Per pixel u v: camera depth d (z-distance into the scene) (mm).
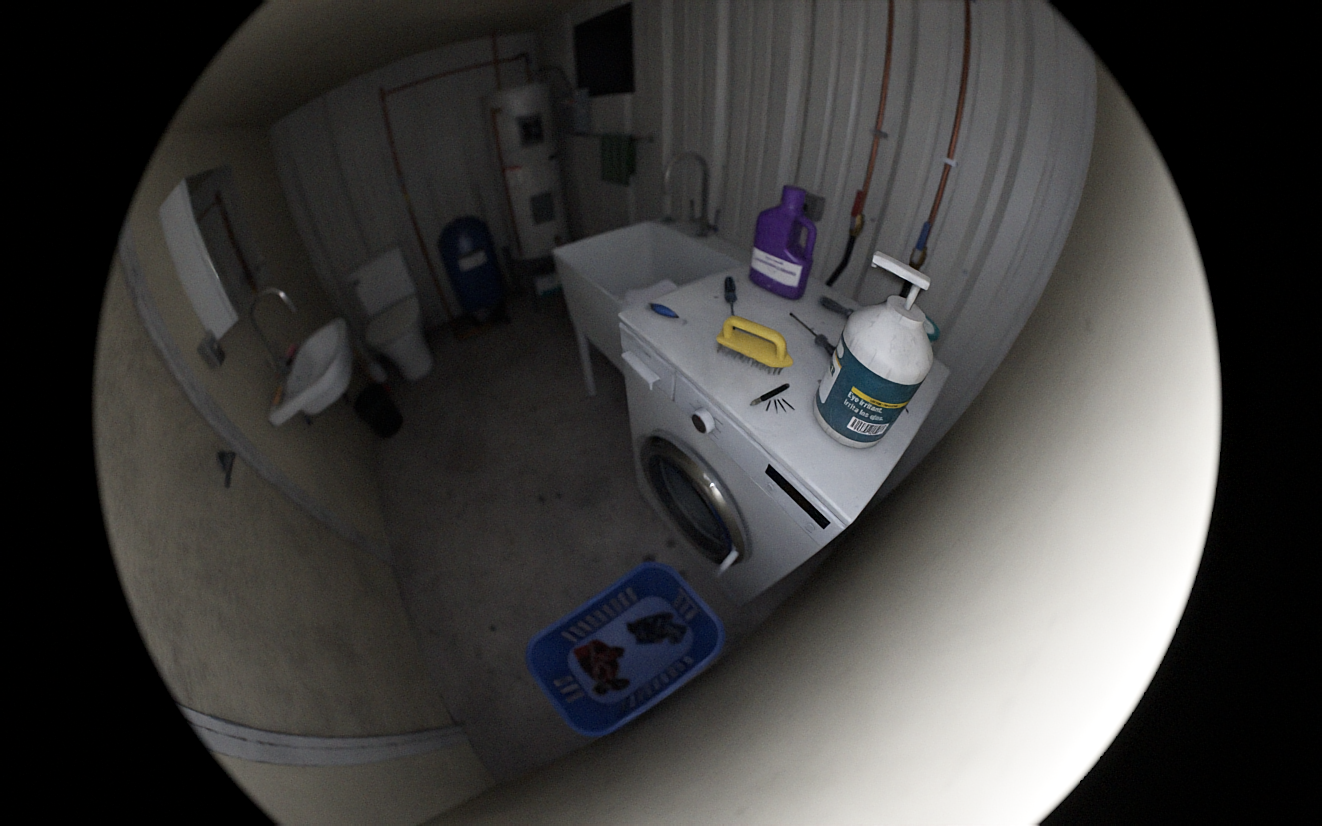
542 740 812
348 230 1478
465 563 1264
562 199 2042
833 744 154
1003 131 308
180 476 206
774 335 616
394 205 1625
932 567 295
